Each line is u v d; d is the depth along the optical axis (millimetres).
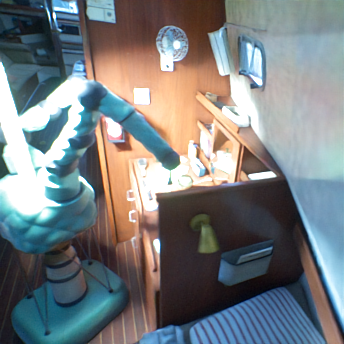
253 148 1193
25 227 1049
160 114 1804
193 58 1714
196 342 1008
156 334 1022
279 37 846
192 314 1185
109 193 1895
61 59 3452
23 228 1047
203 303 1180
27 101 4593
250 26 1154
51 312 1473
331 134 519
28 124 1182
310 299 1340
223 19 1676
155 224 1338
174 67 1690
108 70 1535
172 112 1834
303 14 648
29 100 4656
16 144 1033
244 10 1209
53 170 1008
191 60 1715
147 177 1697
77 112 860
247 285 1272
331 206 546
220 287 1176
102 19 1377
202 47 1705
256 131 1352
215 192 869
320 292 850
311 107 635
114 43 1482
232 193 912
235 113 1522
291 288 1365
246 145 1236
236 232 1030
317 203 640
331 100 507
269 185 977
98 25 1410
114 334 1586
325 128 550
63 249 1346
